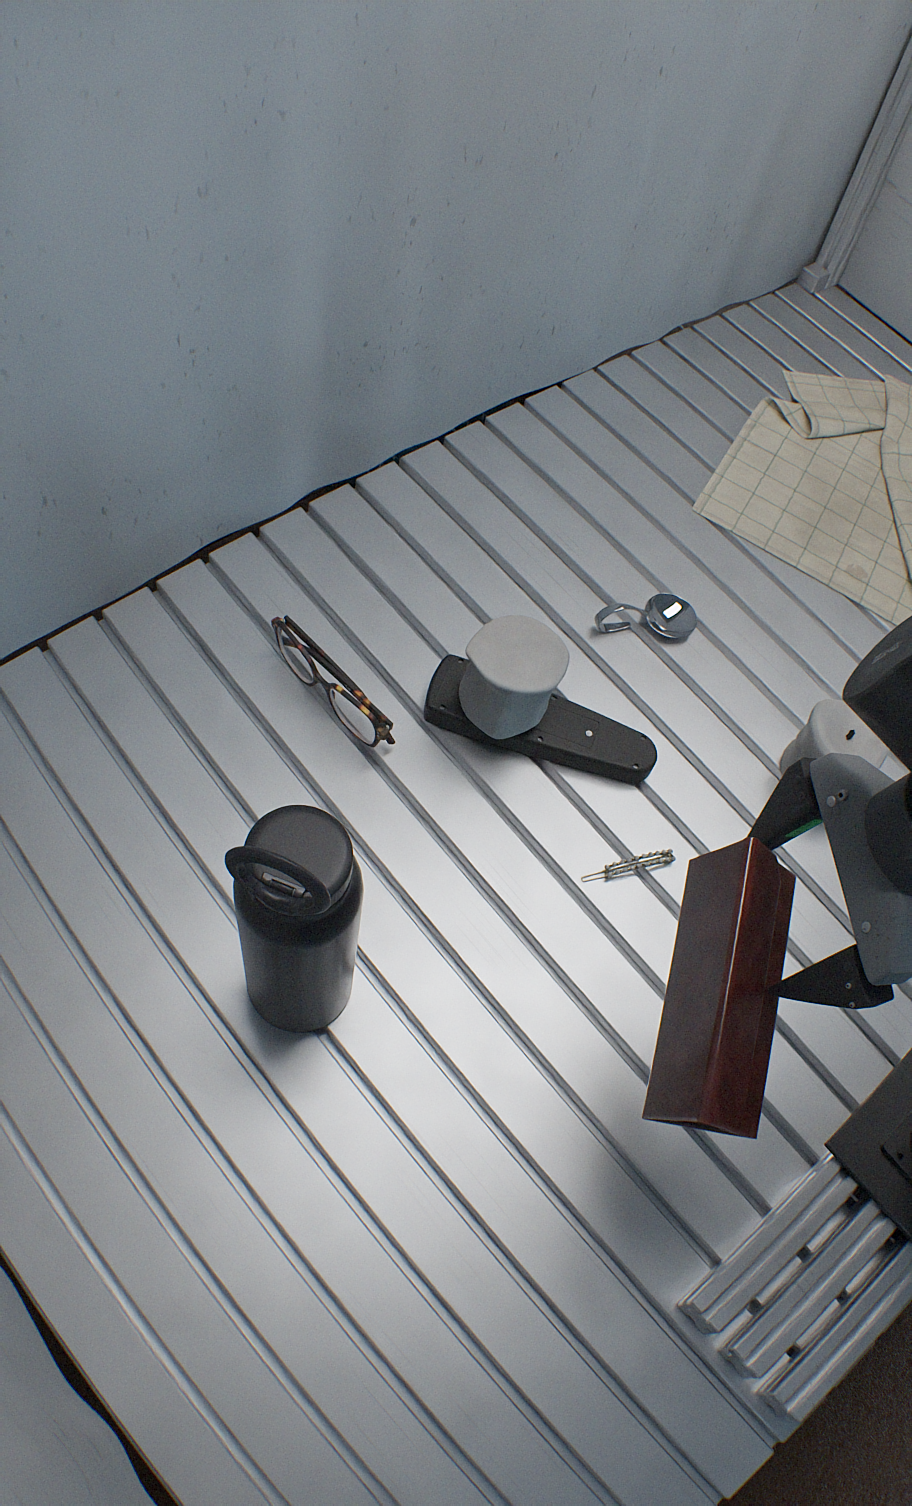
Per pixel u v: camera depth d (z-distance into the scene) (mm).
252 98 614
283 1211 680
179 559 928
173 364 752
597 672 939
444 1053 753
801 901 857
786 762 907
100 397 723
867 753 858
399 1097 732
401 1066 743
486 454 1053
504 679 801
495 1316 665
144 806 811
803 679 972
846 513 1094
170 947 771
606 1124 743
